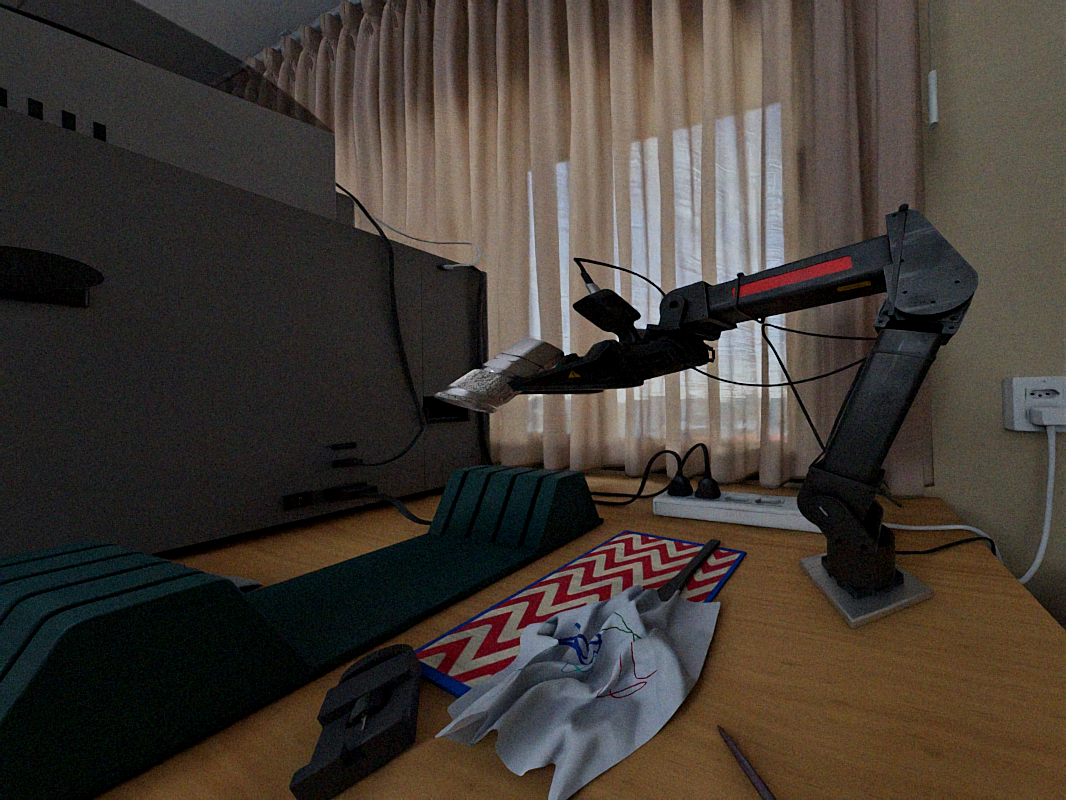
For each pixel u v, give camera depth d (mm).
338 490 384
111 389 274
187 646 139
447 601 229
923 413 426
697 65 530
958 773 127
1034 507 435
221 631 147
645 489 520
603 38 562
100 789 122
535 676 155
